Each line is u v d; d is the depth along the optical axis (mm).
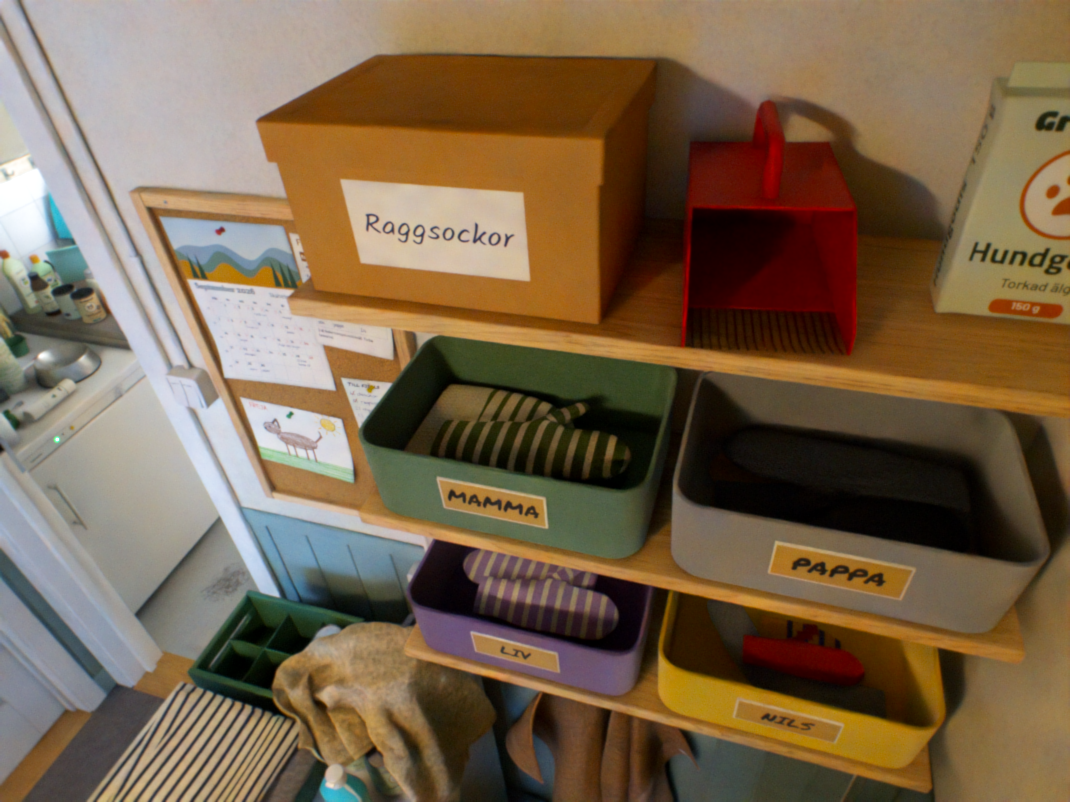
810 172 606
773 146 549
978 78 599
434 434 862
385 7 708
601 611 999
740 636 972
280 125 556
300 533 1391
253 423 1197
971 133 626
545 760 1752
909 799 1027
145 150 913
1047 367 518
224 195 909
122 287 1076
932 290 595
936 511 728
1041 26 565
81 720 2255
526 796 1925
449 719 1302
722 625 989
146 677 2361
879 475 745
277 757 1125
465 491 761
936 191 665
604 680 934
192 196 912
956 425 791
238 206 896
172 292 1069
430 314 619
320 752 1179
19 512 1865
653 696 960
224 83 816
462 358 948
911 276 627
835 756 887
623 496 697
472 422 845
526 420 871
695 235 704
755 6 614
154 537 2521
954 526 714
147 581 2521
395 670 1174
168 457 2528
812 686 912
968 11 573
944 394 517
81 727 2241
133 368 2326
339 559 1427
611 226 577
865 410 814
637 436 920
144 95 859
